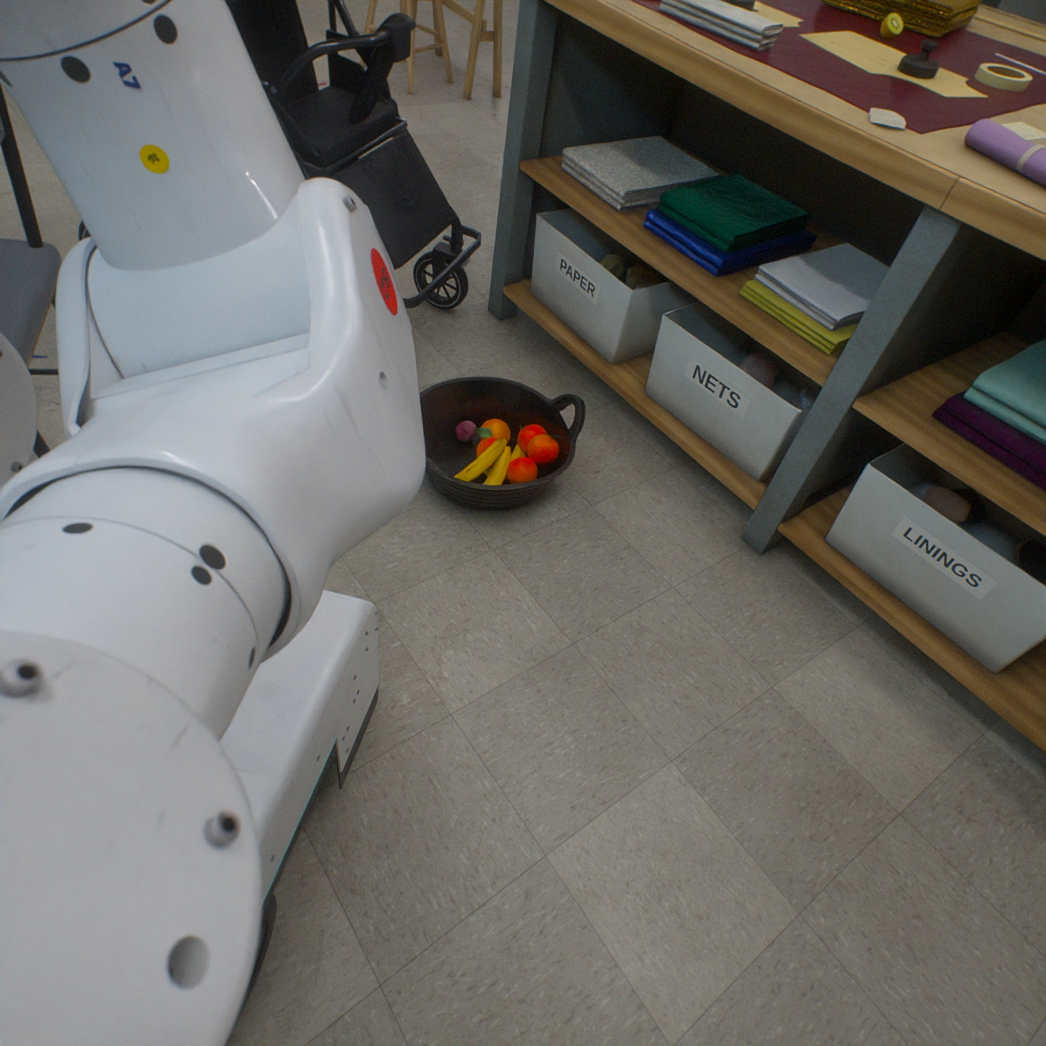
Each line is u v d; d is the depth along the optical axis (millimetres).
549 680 1488
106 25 256
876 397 1492
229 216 296
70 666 129
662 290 1972
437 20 3579
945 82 1545
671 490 1945
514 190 2085
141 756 130
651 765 1399
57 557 172
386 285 341
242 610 200
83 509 191
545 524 1787
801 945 1234
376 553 1644
